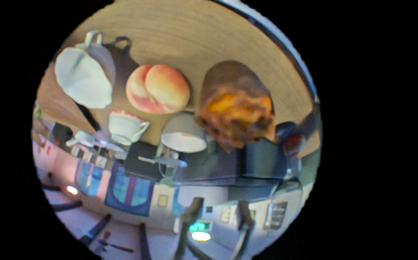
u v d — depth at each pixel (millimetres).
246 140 102
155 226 2979
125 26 76
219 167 215
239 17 52
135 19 69
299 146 157
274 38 218
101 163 491
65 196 2163
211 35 80
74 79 112
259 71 99
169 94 118
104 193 2934
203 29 76
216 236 2312
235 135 87
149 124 266
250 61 93
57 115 308
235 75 74
